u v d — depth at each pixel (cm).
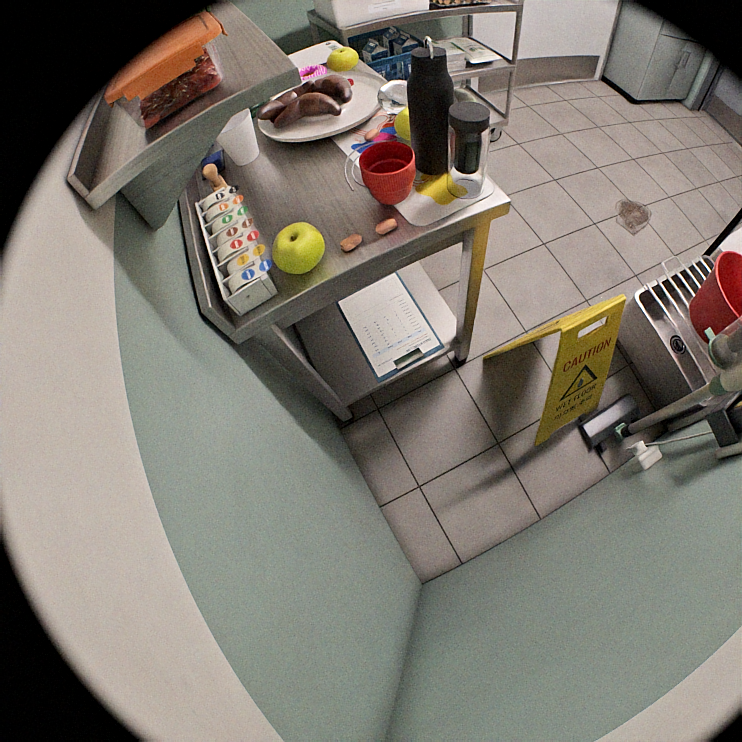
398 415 142.4
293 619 34.1
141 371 29.5
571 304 151.3
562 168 171.0
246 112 61.2
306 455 77.0
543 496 133.6
